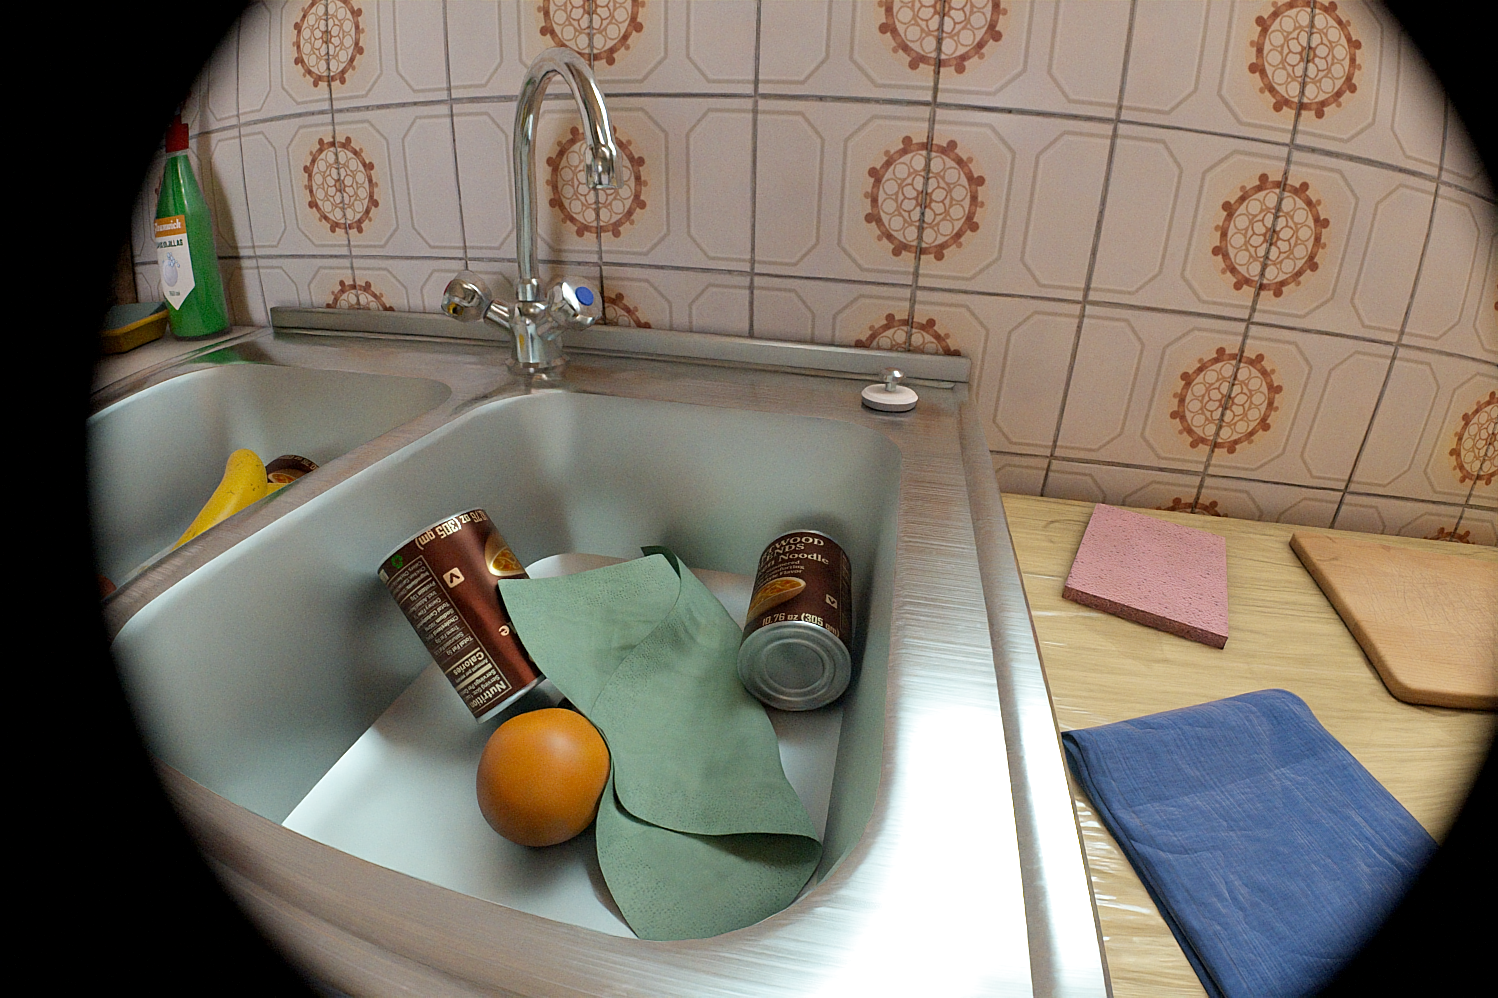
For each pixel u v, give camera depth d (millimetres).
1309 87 457
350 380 548
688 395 524
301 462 549
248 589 290
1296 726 331
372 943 133
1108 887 258
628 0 511
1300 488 594
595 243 603
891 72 507
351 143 594
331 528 344
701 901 299
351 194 617
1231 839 272
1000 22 480
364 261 645
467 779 353
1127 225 527
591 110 371
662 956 142
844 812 294
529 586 389
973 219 545
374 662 377
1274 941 223
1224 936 228
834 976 140
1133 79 481
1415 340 520
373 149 594
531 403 511
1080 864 165
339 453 576
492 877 300
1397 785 299
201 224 593
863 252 570
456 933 140
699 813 342
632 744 383
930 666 243
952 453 440
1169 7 454
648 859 318
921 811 184
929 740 210
